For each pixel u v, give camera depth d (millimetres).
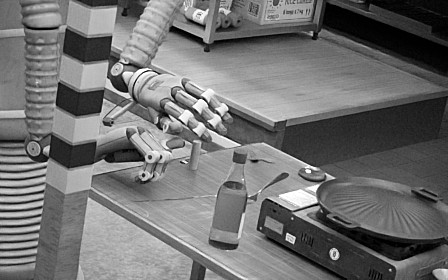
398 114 5555
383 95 5521
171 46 5671
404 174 5319
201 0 5889
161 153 2632
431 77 7031
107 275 3872
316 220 2452
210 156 2956
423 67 7225
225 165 2915
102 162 4807
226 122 2715
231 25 5850
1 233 3268
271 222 2509
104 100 5552
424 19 7421
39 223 3342
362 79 5720
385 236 2328
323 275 2417
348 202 2448
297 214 2467
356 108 5269
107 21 2038
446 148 5787
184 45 5729
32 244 3321
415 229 2384
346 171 5220
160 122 2737
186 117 2675
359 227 2341
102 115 5348
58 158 2114
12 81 3158
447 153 5715
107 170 4735
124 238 4163
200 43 5817
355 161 5367
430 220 2437
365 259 2352
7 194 3257
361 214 2400
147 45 2922
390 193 2508
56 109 2101
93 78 2063
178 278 3944
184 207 2622
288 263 2442
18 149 3257
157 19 2929
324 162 5239
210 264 2396
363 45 7480
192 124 2676
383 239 2337
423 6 7890
